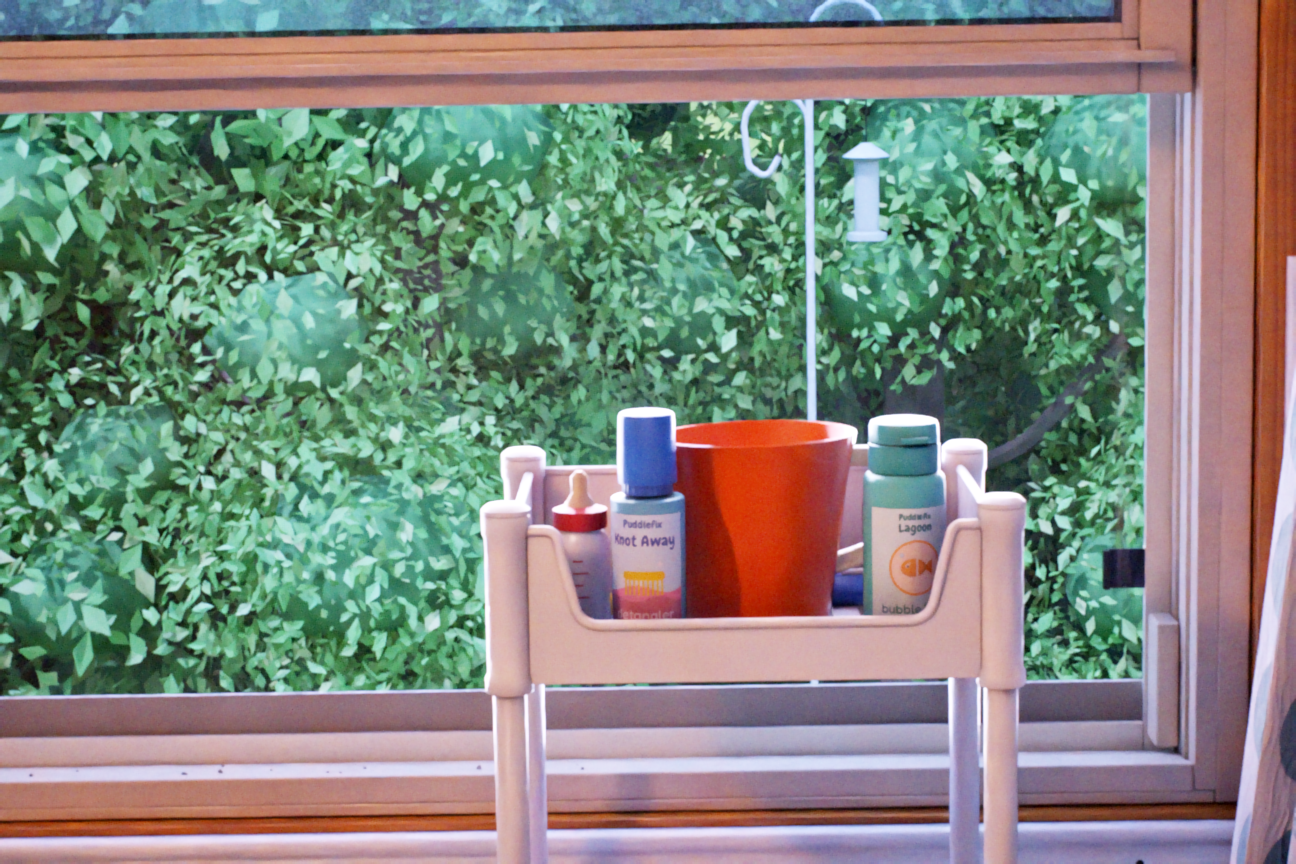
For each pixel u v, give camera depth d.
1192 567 1.613
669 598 1.373
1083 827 1.600
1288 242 1.557
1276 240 1.557
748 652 1.355
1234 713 1.612
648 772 1.620
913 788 1.620
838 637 1.354
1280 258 1.558
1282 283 1.560
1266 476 1.576
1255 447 1.586
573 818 1.614
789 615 1.418
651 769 1.624
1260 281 1.565
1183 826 1.600
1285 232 1.556
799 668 1.356
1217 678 1.610
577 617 1.351
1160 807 1.616
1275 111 1.546
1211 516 1.596
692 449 1.396
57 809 1.625
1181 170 1.637
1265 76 1.544
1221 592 1.602
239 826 1.612
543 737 1.537
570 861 1.604
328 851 1.602
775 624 1.351
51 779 1.625
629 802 1.622
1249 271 1.576
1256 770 1.430
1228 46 1.558
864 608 1.388
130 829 1.613
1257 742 1.431
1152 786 1.619
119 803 1.624
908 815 1.610
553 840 1.601
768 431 1.473
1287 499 1.416
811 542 1.415
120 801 1.624
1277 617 1.414
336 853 1.601
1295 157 1.550
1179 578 1.672
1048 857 1.600
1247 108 1.563
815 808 1.622
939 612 1.352
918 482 1.363
